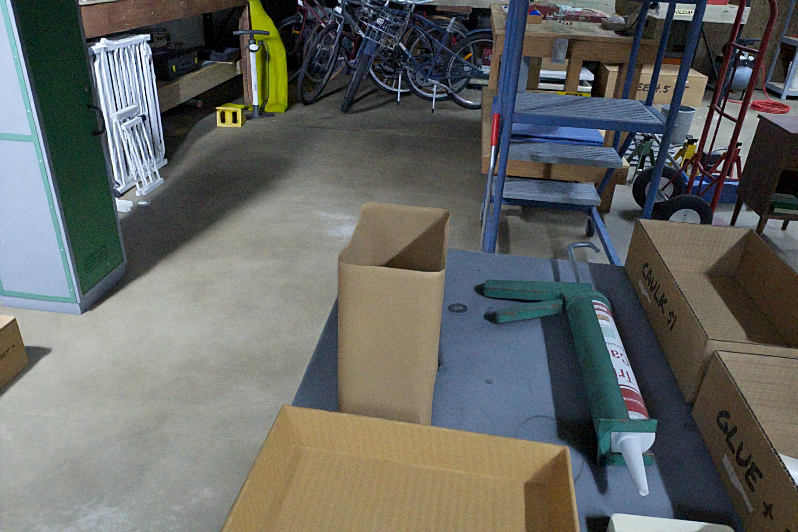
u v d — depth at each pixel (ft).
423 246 2.033
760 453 1.632
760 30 20.406
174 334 6.507
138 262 7.902
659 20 8.774
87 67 6.377
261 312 6.975
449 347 2.394
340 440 1.663
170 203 9.704
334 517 1.486
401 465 1.646
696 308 2.727
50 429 5.181
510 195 8.684
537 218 9.872
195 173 10.998
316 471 1.613
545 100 6.887
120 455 4.960
